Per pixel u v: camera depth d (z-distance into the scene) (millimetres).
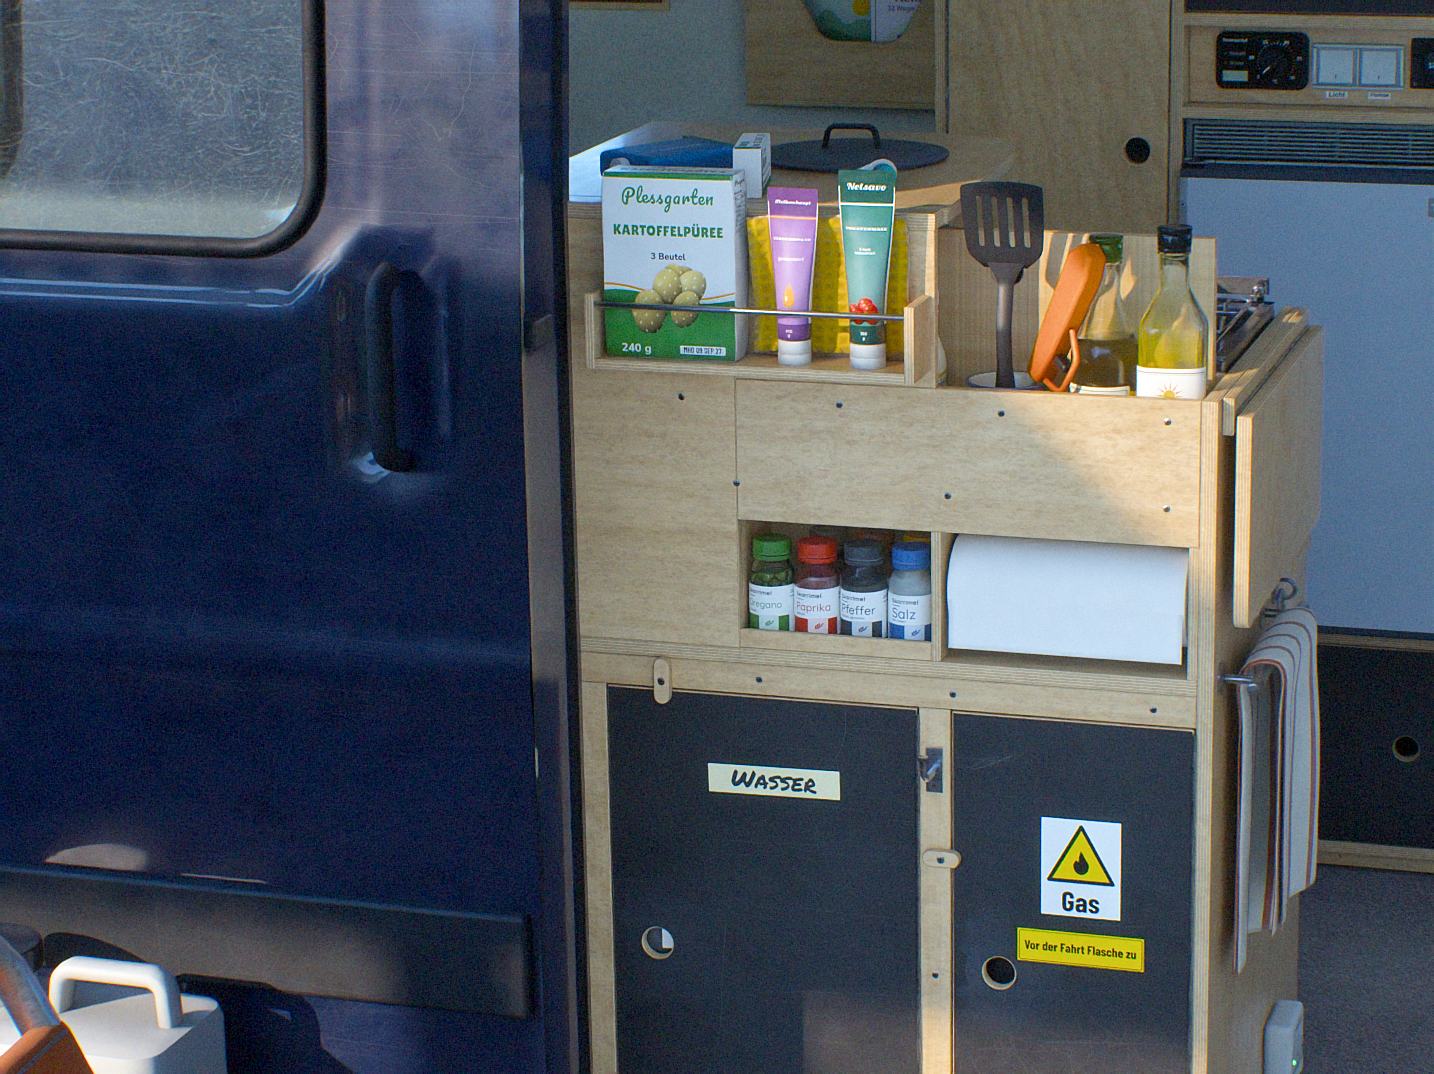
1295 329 3558
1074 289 3260
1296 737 3438
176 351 3261
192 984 3426
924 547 3382
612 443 3420
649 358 3337
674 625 3447
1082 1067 3432
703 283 3301
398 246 3177
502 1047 3340
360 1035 3384
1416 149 4317
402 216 3167
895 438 3332
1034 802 3380
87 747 3396
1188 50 4364
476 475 3201
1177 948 3372
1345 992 4132
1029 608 3341
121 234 3255
